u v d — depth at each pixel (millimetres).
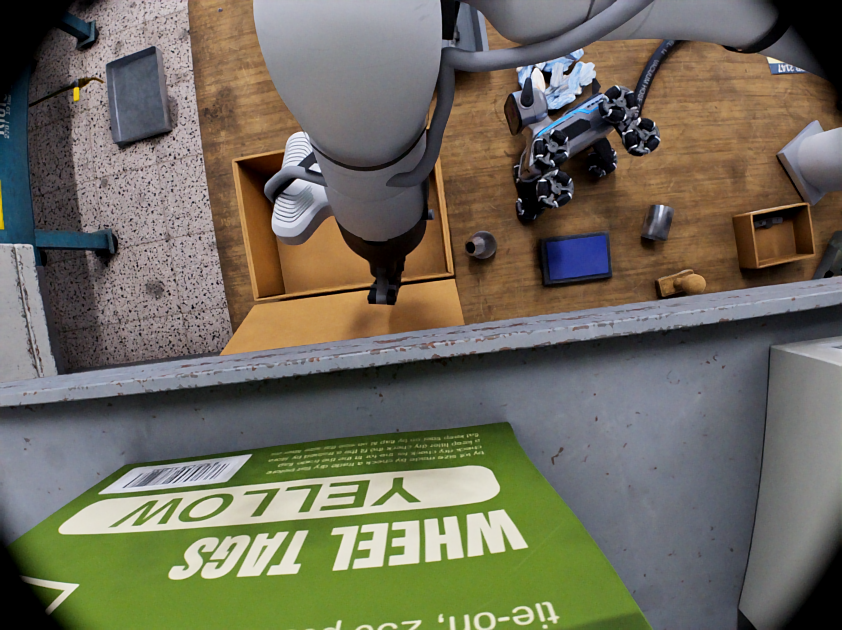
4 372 441
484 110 629
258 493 123
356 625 67
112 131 1455
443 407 157
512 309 670
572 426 156
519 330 140
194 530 105
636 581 165
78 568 90
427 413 157
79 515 121
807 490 129
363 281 667
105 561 93
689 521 161
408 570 80
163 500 126
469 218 653
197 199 1527
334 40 127
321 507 110
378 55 135
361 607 71
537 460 159
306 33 125
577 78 602
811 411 129
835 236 627
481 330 151
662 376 153
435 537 90
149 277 1574
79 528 112
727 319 134
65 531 111
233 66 629
